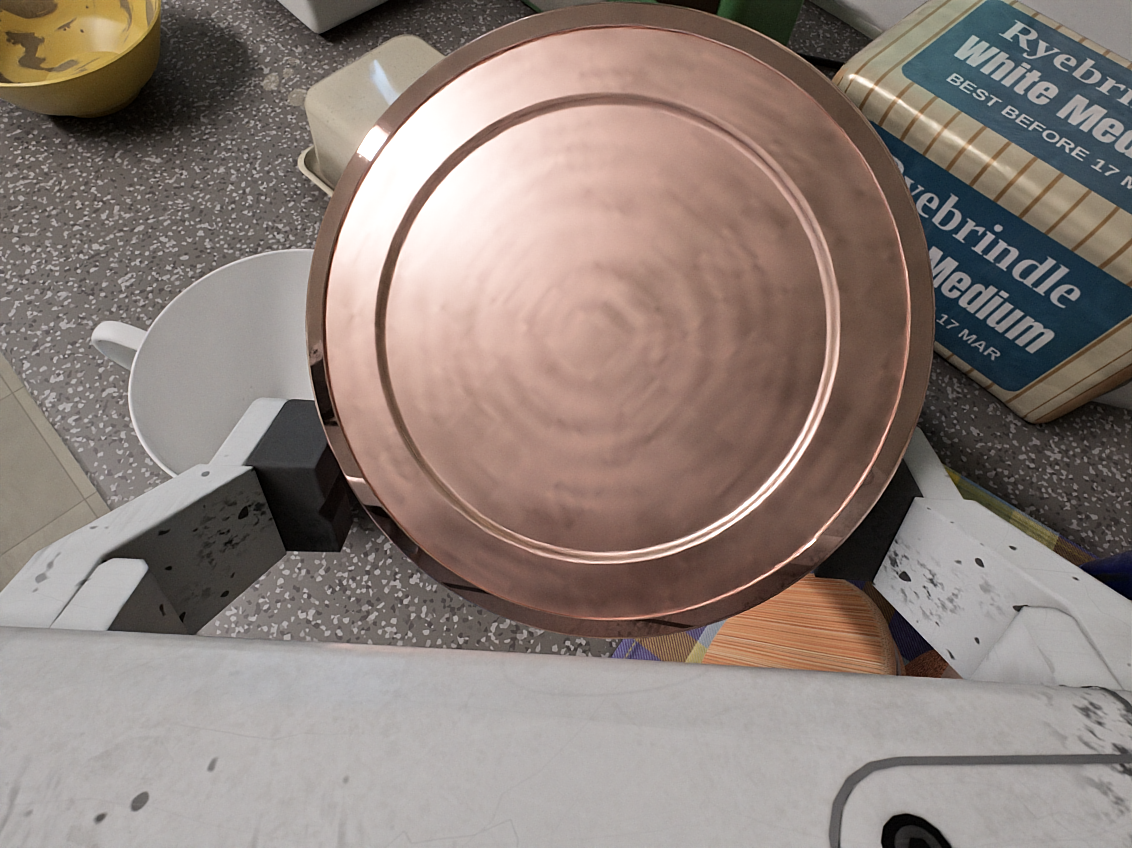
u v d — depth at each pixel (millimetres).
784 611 267
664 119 78
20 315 362
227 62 457
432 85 81
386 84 365
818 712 53
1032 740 51
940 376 369
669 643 297
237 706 52
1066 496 340
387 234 85
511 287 83
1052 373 321
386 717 52
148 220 394
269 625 296
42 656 56
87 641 58
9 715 52
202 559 85
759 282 77
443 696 53
